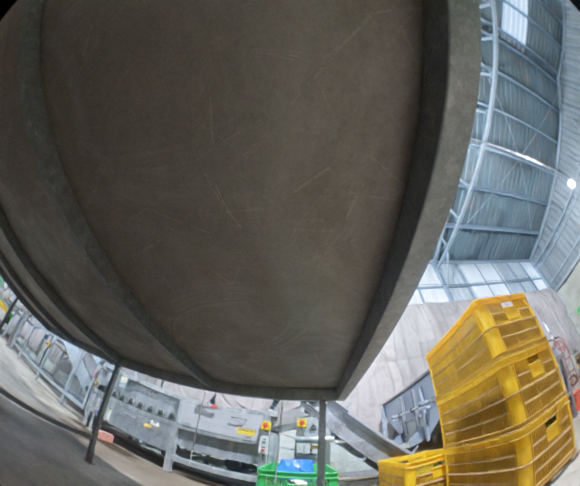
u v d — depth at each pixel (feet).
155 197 0.905
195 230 1.024
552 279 11.401
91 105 0.571
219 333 1.728
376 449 3.951
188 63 0.533
